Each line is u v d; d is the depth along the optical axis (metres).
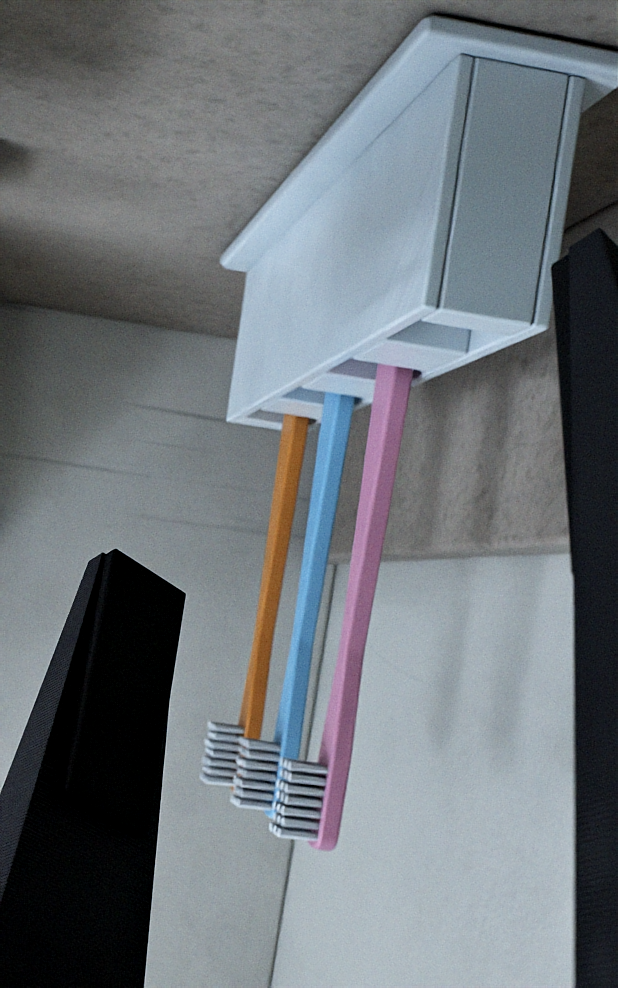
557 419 0.352
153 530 0.574
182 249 0.441
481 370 0.407
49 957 0.114
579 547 0.075
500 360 0.394
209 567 0.578
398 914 0.462
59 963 0.114
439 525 0.425
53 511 0.570
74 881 0.119
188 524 0.576
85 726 0.124
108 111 0.326
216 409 0.572
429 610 0.471
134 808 0.124
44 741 0.124
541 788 0.371
